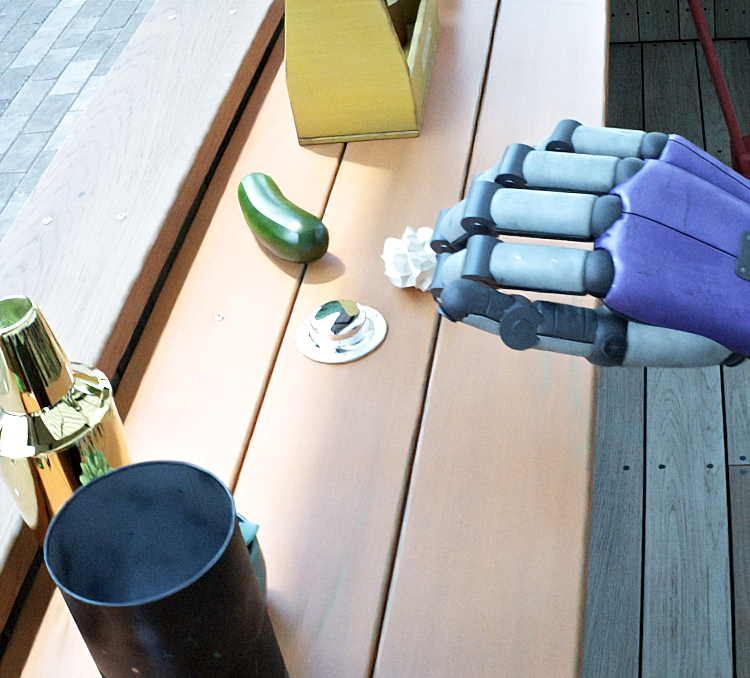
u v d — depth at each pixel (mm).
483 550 894
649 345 841
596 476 2249
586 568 885
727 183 865
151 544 747
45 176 1285
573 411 987
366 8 1246
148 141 1306
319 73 1297
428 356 1063
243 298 1160
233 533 666
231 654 682
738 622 1961
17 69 3909
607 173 853
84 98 3676
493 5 1548
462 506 929
